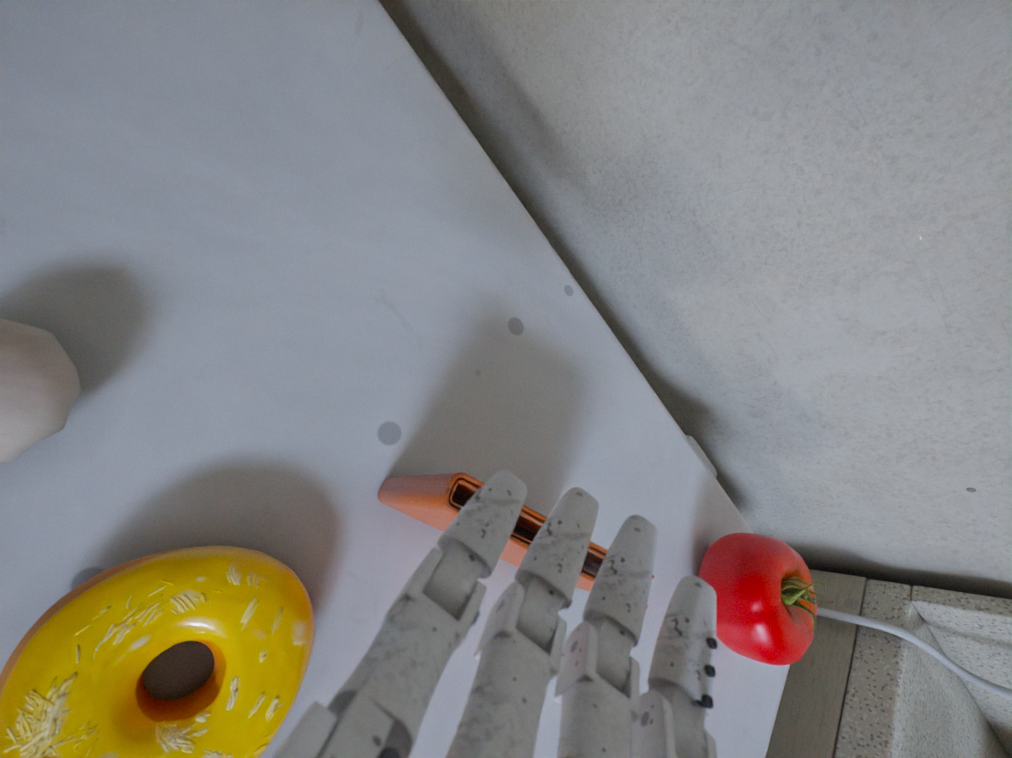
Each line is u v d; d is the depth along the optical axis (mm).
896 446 368
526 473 278
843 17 240
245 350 209
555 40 340
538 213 453
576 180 403
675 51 297
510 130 414
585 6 314
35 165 183
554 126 384
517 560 218
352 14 284
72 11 202
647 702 96
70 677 134
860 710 375
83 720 133
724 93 294
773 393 411
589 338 335
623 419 336
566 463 297
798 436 422
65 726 130
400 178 276
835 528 463
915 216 272
